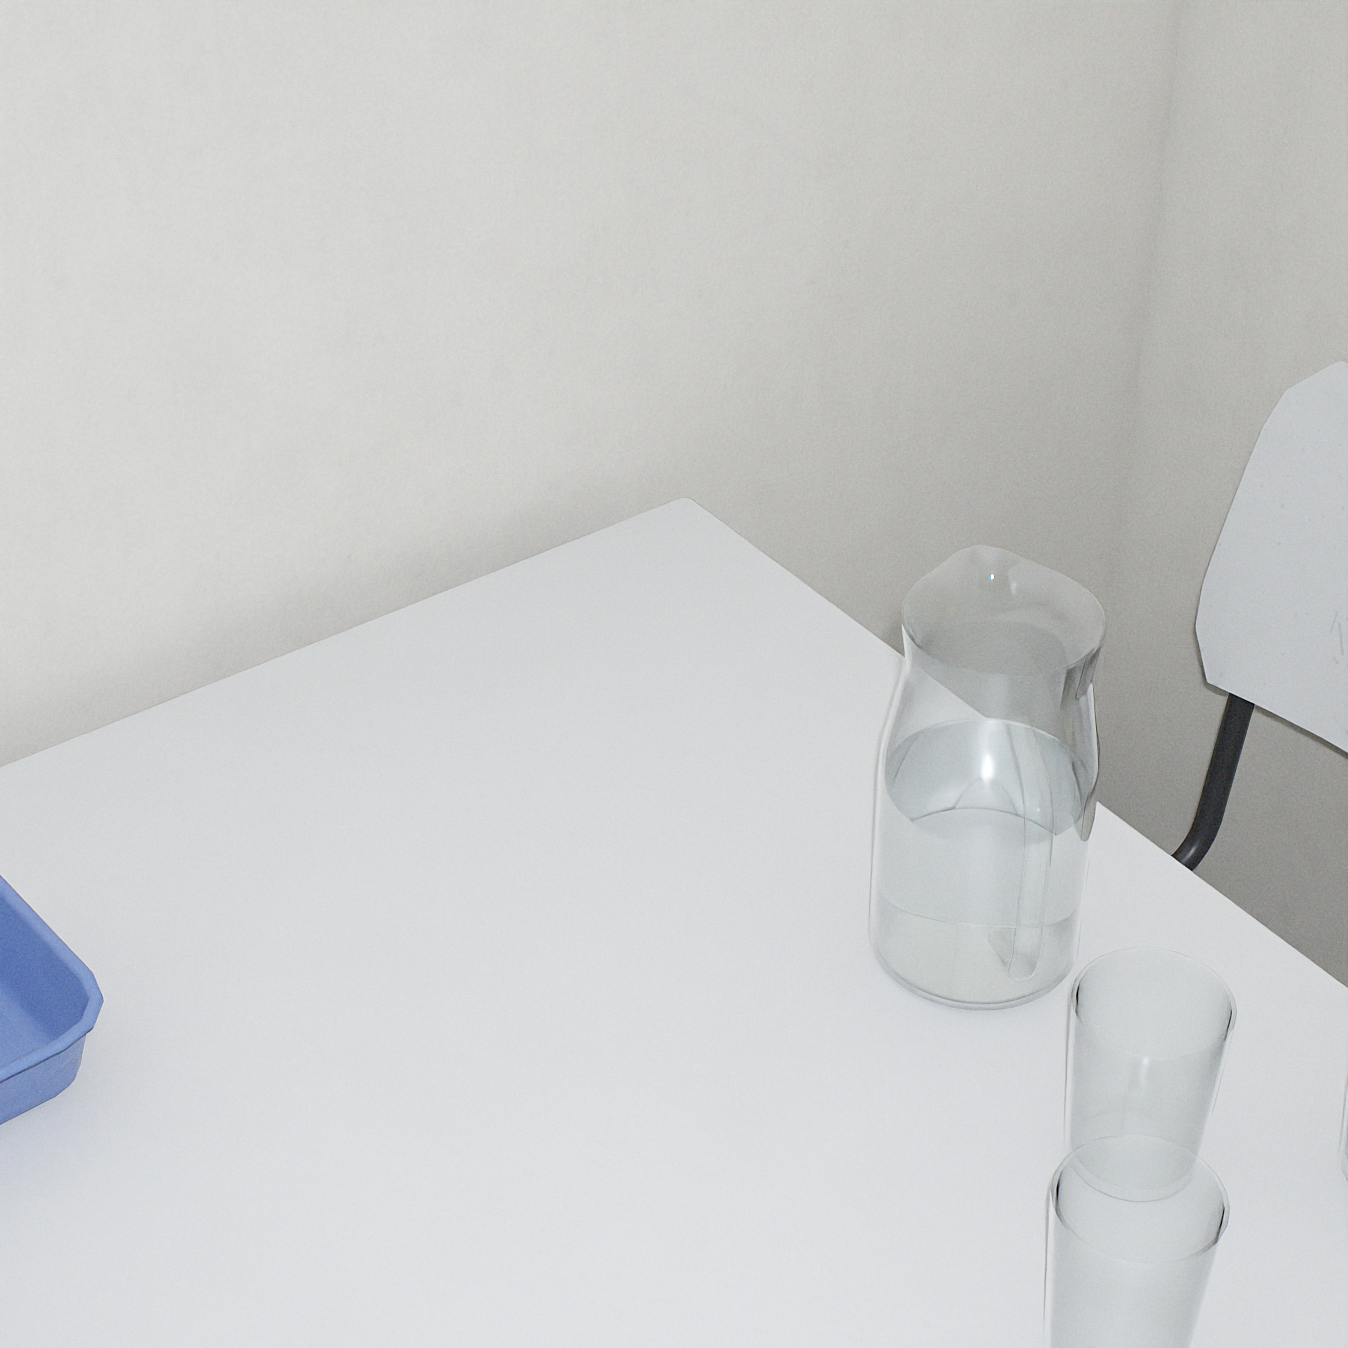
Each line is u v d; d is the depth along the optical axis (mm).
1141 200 1895
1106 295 1923
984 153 1779
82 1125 1292
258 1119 1296
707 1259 1229
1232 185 1844
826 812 1477
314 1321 1200
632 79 1575
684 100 1606
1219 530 1975
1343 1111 1303
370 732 1530
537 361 1637
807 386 1787
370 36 1455
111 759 1510
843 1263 1227
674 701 1554
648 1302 1209
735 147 1648
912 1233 1242
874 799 1485
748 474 1794
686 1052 1332
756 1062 1327
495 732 1530
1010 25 1736
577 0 1524
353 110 1471
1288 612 1756
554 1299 1210
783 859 1446
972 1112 1301
